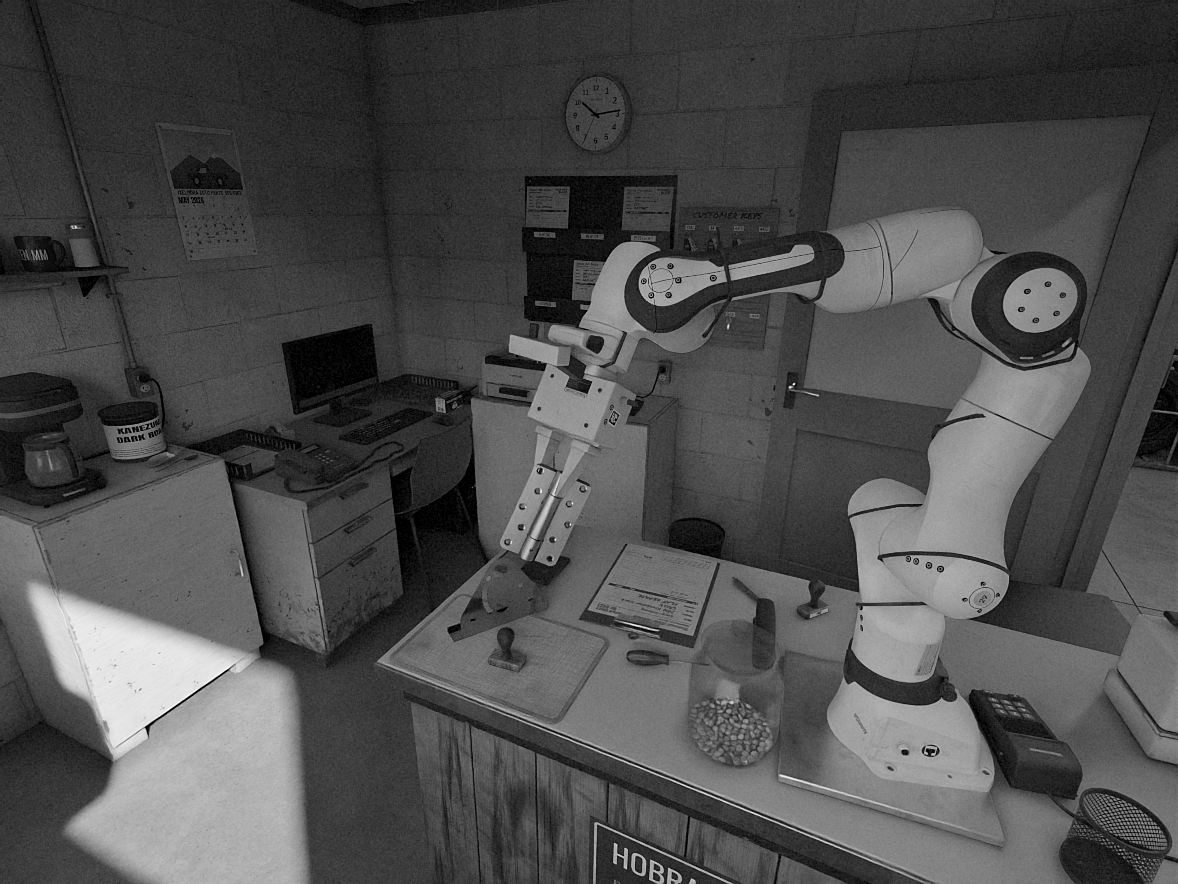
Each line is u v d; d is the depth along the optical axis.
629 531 2.669
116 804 1.862
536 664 1.105
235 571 2.241
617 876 1.100
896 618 0.855
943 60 2.053
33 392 1.690
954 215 0.726
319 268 2.873
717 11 2.276
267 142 2.546
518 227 2.891
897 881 0.785
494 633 1.183
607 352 0.839
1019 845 0.814
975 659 1.138
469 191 2.938
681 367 2.774
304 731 2.109
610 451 2.579
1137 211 1.790
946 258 0.726
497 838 1.218
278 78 2.547
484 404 2.779
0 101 1.799
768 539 2.698
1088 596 1.923
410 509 2.571
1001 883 0.769
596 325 0.848
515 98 2.699
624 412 0.858
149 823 1.806
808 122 2.267
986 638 1.194
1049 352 0.721
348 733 2.101
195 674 2.166
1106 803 0.789
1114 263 1.847
